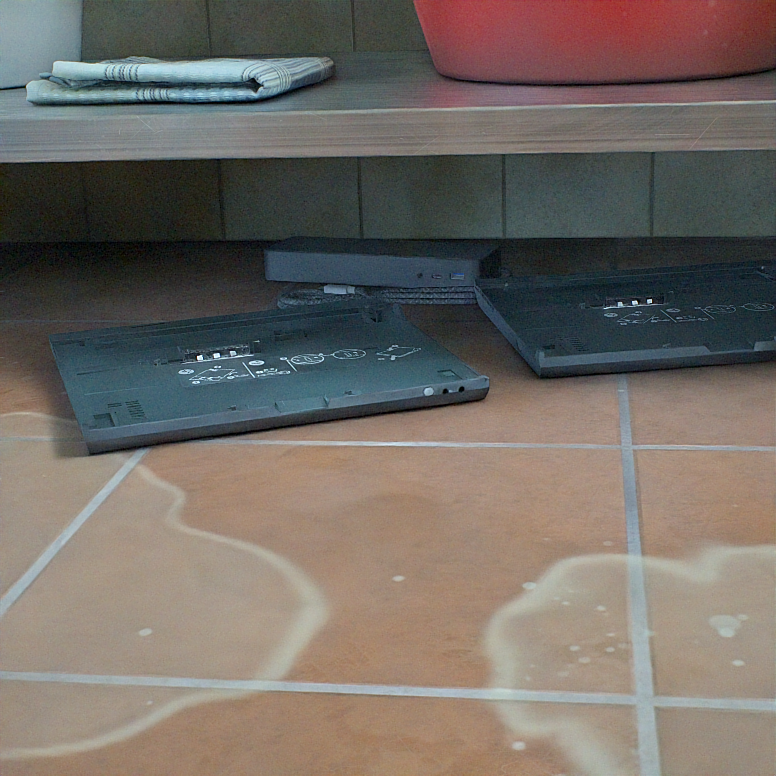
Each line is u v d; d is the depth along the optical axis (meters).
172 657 0.605
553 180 1.437
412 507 0.759
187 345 1.039
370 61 1.254
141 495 0.792
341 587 0.666
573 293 1.151
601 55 0.936
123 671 0.594
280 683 0.580
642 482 0.782
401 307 1.083
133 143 0.888
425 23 1.032
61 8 1.123
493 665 0.588
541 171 1.436
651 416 0.892
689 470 0.797
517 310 1.096
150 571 0.692
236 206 1.493
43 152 0.898
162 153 0.887
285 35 1.431
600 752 0.521
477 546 0.706
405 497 0.774
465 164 1.445
